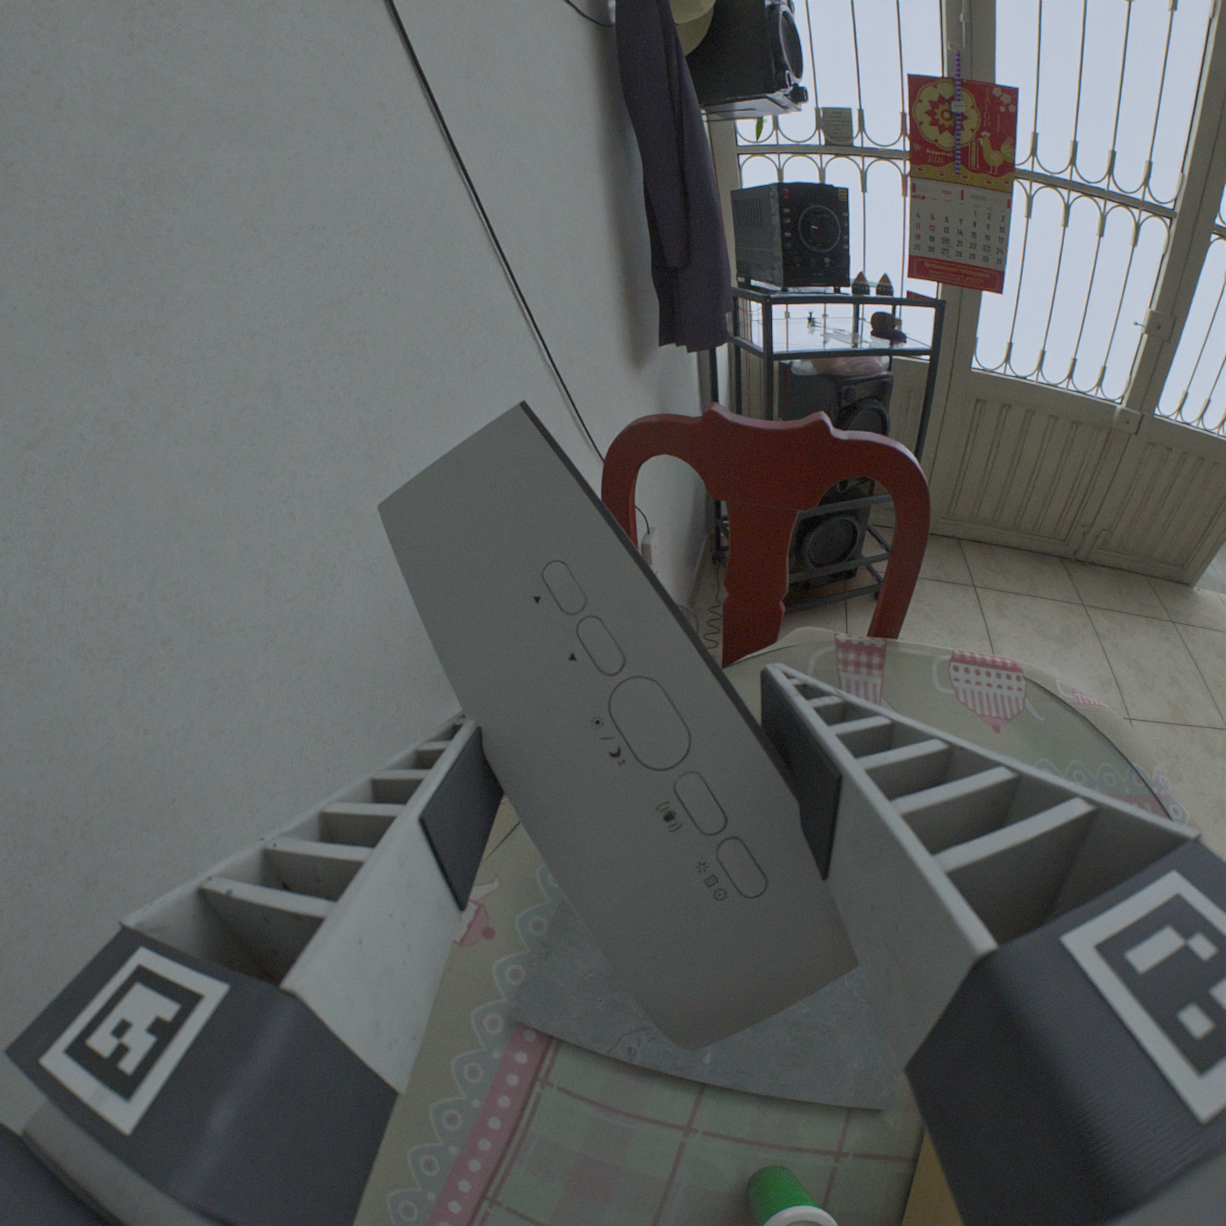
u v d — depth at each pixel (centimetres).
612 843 8.4
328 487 28.3
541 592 10.2
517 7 27.3
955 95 63.7
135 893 15.5
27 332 8.9
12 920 8.8
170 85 9.1
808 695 9.0
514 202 39.3
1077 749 34.7
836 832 6.1
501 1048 27.8
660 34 42.2
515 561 10.6
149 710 17.7
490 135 32.4
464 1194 18.0
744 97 70.2
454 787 7.8
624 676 9.3
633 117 54.8
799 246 80.4
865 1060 21.9
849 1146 17.5
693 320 78.8
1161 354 79.2
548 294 49.8
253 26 10.5
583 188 51.8
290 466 25.1
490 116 31.3
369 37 16.9
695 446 51.6
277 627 26.0
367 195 23.7
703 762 8.5
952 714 42.7
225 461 20.7
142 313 13.7
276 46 12.3
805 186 70.5
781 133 95.3
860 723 7.0
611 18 45.3
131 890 15.3
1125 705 97.5
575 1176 19.2
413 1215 16.2
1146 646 108.5
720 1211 15.9
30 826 10.8
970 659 46.4
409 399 33.8
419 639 39.7
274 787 26.0
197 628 20.5
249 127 14.0
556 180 45.2
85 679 14.3
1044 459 130.3
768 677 9.9
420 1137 21.6
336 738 31.4
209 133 12.3
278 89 14.1
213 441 19.7
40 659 12.0
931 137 76.5
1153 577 129.0
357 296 26.3
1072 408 111.3
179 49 8.3
